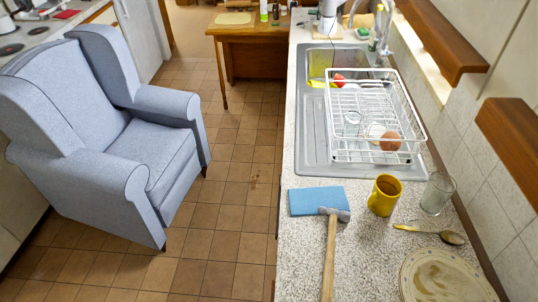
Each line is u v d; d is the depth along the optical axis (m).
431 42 0.373
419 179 0.913
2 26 1.917
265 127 2.597
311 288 0.698
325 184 0.921
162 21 3.417
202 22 4.448
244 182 2.156
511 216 0.639
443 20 0.390
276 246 1.783
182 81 3.230
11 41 1.862
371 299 0.675
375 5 1.785
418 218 0.820
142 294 1.616
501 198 0.671
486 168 0.726
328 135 1.091
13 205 1.699
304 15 1.949
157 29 3.355
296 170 0.963
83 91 1.637
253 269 1.688
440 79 1.040
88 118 1.670
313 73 1.688
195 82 3.202
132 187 1.320
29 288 1.669
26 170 1.547
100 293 1.630
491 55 0.303
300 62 1.487
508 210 0.649
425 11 0.416
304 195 0.881
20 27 2.020
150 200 1.523
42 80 1.435
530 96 0.251
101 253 1.803
